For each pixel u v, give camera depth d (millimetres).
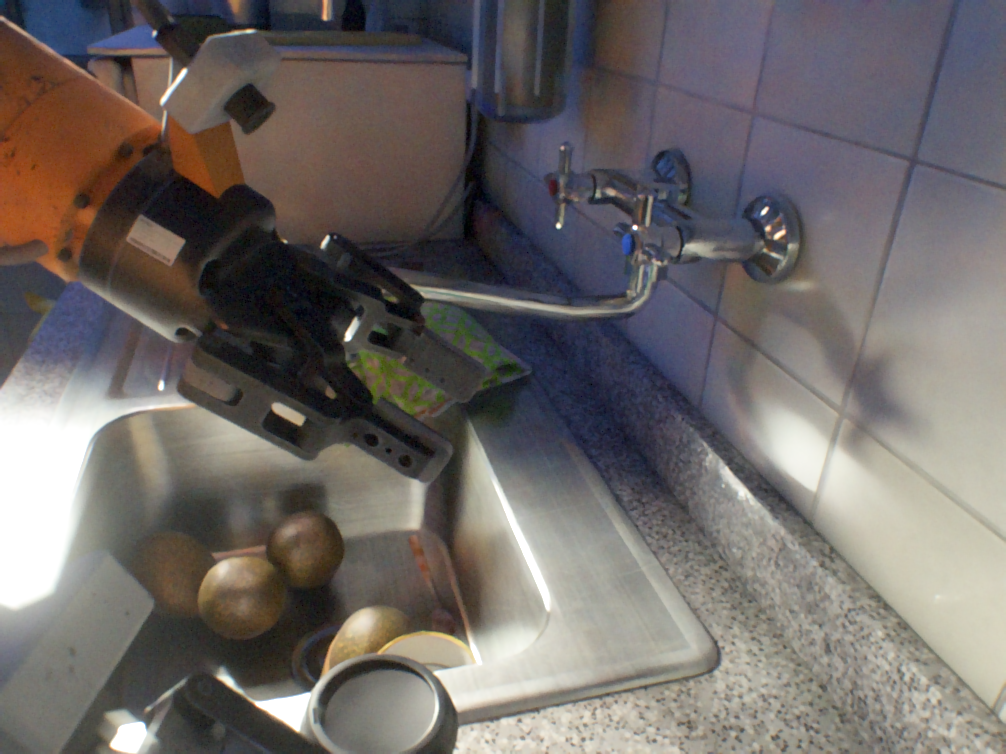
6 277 1597
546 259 954
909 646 405
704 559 567
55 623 128
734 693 458
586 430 725
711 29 564
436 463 315
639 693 455
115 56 1050
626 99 711
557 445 694
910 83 390
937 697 377
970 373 370
